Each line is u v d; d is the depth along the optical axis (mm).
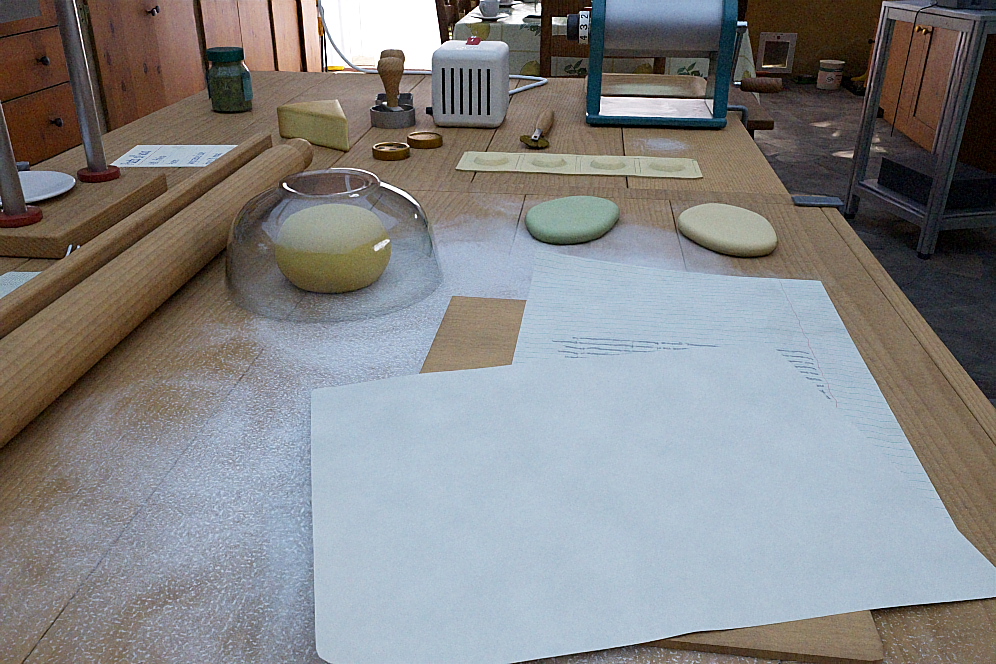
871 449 427
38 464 419
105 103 3238
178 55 3783
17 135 2744
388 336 547
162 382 492
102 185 842
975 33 2607
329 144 1062
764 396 471
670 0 1134
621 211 777
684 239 711
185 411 464
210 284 621
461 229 731
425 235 716
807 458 417
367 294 605
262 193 730
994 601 339
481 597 333
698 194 824
